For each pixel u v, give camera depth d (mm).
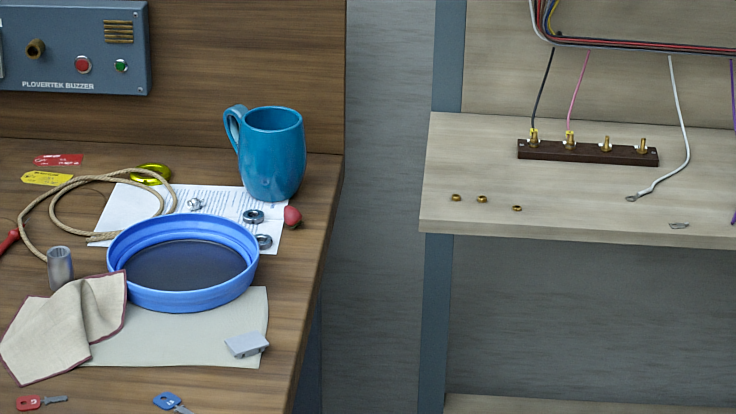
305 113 1745
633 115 1645
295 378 1351
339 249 1986
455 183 1492
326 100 1733
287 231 1584
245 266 1503
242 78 1727
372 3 1782
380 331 2055
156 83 1742
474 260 1974
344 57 1700
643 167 1538
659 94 1627
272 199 1637
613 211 1440
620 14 1578
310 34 1687
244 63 1716
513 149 1573
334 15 1671
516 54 1618
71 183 1671
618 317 2003
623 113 1644
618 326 2011
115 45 1686
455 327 2039
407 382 2101
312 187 1687
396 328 2049
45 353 1331
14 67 1714
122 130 1782
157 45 1713
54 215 1596
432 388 1904
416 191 1924
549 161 1547
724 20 1568
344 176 1798
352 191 1933
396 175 1913
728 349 2016
